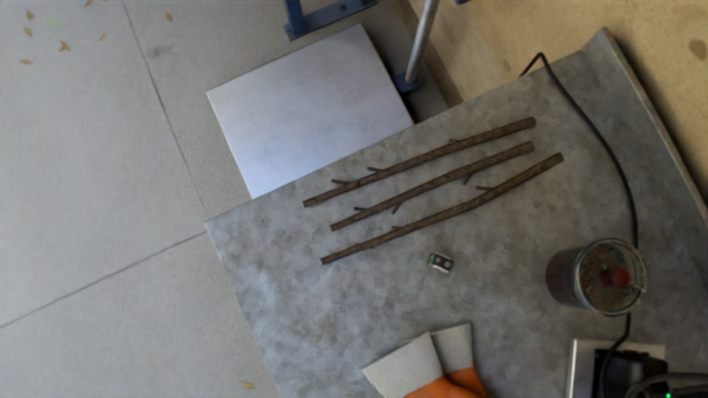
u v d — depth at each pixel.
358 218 0.697
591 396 0.636
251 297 0.692
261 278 0.696
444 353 0.656
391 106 1.523
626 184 0.699
